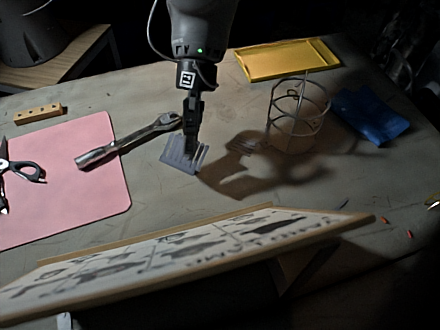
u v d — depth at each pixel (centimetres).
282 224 37.1
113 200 61.8
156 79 83.5
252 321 49.0
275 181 64.6
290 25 248.2
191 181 64.7
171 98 79.1
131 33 200.4
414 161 67.3
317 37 92.9
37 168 64.8
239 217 55.9
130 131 72.8
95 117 75.1
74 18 210.3
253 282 52.7
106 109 77.2
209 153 68.9
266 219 44.8
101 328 48.2
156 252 39.9
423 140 71.0
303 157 68.1
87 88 82.0
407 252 55.1
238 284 52.6
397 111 76.6
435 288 5.9
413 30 137.1
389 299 8.2
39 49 93.5
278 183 64.3
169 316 49.5
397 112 76.4
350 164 67.0
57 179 64.7
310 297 51.0
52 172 65.7
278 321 48.9
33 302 26.7
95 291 26.1
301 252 55.7
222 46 54.0
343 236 57.3
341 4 272.2
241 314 49.6
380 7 271.2
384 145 70.1
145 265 32.9
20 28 87.5
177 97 79.3
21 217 59.4
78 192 62.8
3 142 70.0
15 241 56.4
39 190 63.1
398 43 149.0
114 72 85.7
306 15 241.7
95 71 214.8
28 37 90.3
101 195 62.4
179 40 52.6
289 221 37.9
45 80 91.1
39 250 55.8
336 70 85.9
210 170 66.3
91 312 49.6
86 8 213.1
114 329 48.1
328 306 50.0
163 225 59.1
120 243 55.2
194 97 54.4
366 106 76.0
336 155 68.4
